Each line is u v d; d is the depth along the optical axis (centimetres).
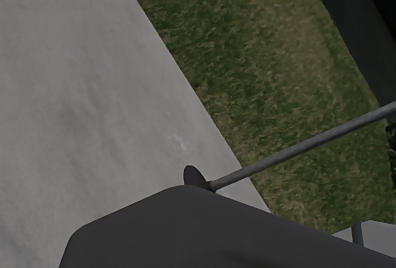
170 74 335.4
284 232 5.4
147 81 311.2
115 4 314.9
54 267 208.0
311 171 457.4
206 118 351.3
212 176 329.5
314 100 533.2
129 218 6.8
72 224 223.8
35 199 213.1
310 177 453.9
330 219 455.6
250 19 486.0
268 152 401.0
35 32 250.2
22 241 200.7
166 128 308.5
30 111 228.8
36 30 251.3
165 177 289.6
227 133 362.1
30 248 202.4
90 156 248.3
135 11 330.3
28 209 208.5
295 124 467.6
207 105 355.1
